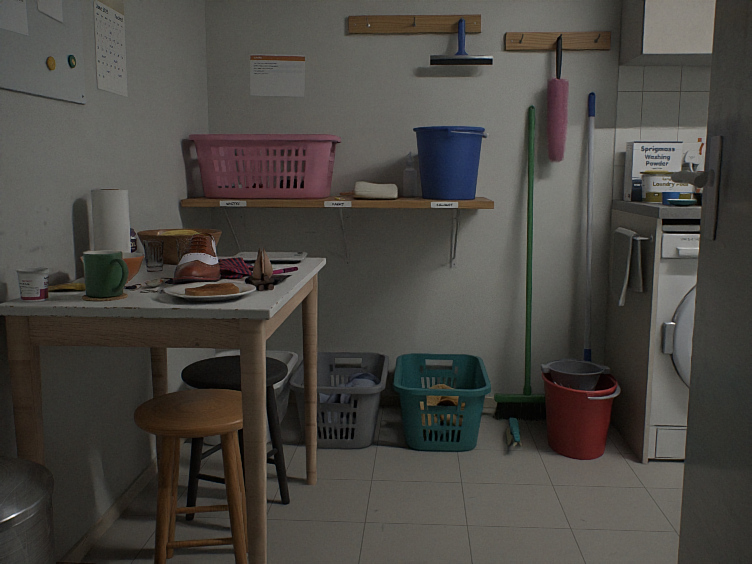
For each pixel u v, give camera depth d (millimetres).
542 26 2991
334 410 2704
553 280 3139
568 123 3041
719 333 1040
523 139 3061
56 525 1849
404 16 2999
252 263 2226
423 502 2310
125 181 2256
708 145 1113
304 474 2520
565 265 3127
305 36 3051
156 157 2519
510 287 3154
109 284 1588
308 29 3046
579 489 2408
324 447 2749
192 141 2914
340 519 2196
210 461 2630
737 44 995
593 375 2733
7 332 1560
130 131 2291
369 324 3214
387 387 3251
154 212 2506
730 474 980
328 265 3187
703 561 1088
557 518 2207
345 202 2702
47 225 1787
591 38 2969
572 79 3014
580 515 2226
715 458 1044
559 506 2286
